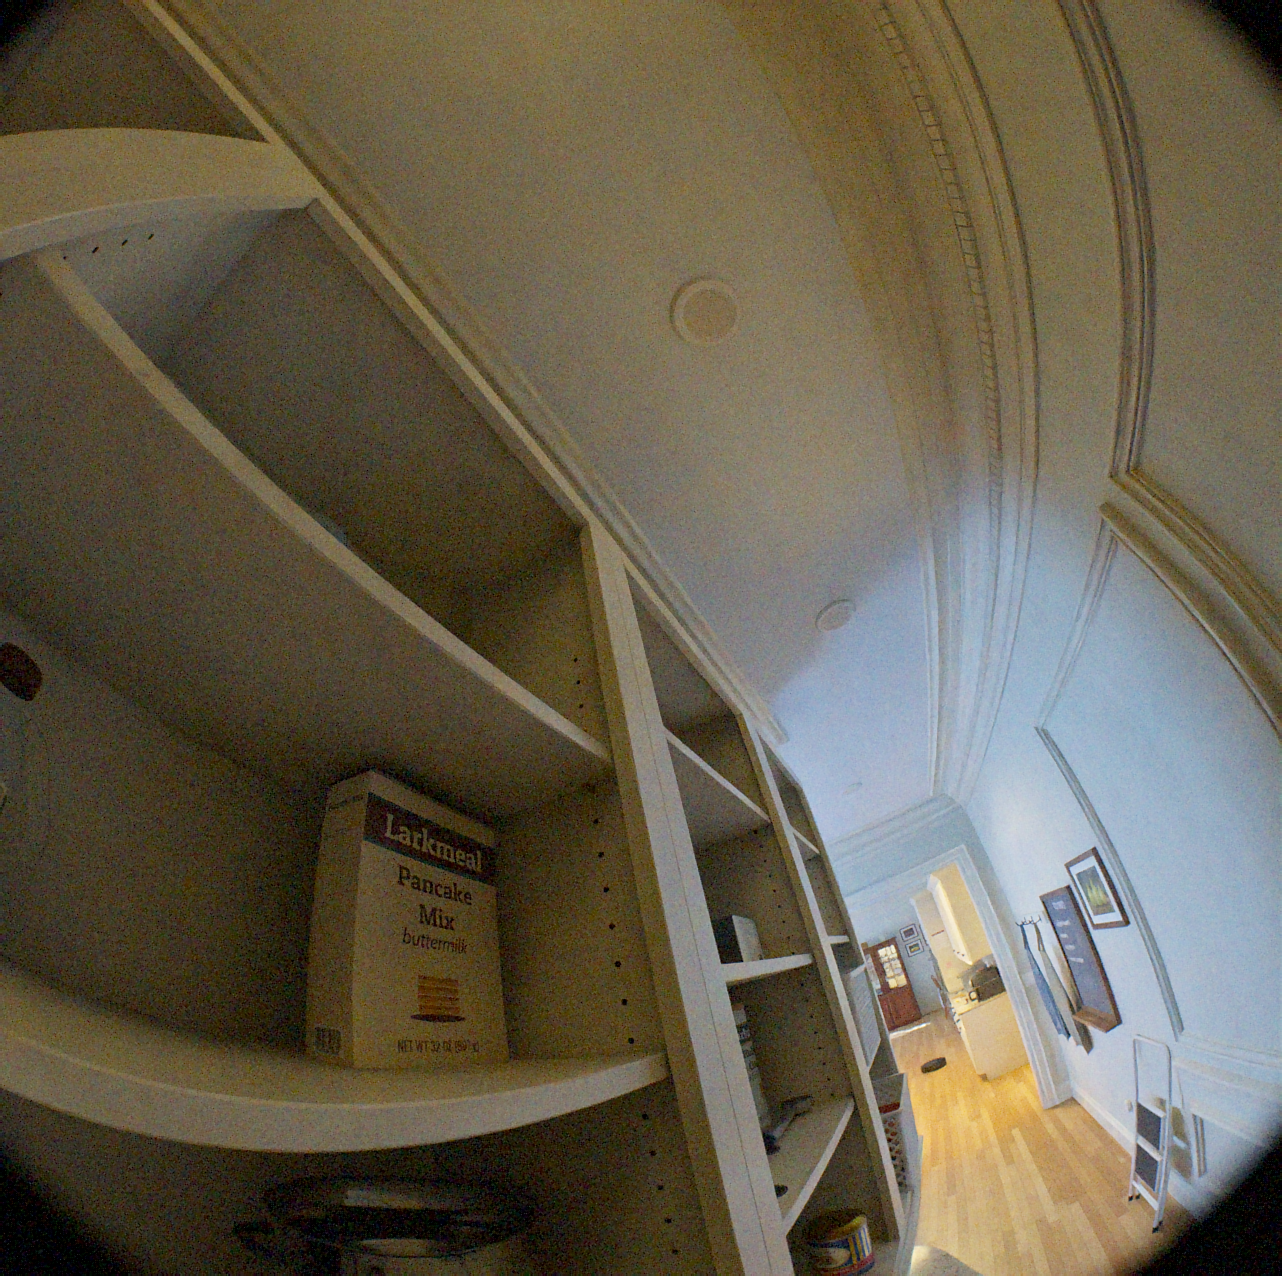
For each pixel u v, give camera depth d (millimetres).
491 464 597
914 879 3216
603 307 823
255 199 228
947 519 1313
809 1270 223
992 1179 942
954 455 1150
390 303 417
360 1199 144
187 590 217
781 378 971
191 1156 88
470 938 322
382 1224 133
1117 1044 886
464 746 358
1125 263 362
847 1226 259
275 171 255
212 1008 196
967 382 945
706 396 982
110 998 130
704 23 439
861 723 2143
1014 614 1388
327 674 282
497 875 420
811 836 1361
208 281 327
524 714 339
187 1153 88
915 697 2085
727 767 1019
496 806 437
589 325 844
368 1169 186
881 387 1006
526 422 942
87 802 196
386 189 590
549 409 948
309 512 416
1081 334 567
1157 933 735
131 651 236
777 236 754
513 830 445
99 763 220
